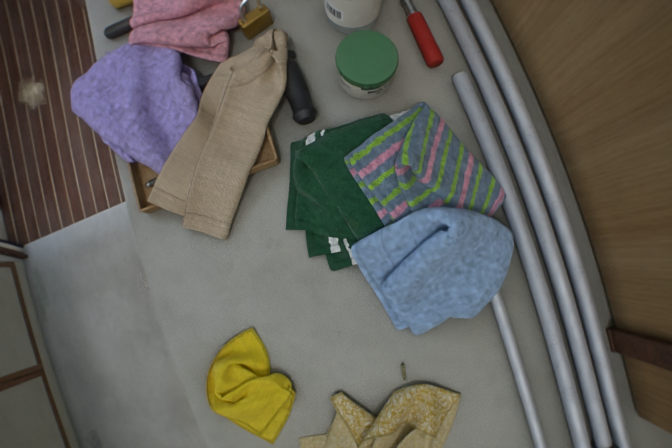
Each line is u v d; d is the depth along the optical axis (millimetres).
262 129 512
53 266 1391
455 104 549
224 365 503
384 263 490
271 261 536
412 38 555
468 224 436
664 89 322
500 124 524
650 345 438
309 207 520
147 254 536
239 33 555
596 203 490
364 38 491
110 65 504
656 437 521
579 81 437
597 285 535
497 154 519
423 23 530
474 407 525
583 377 501
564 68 455
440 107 549
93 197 1406
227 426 523
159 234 538
